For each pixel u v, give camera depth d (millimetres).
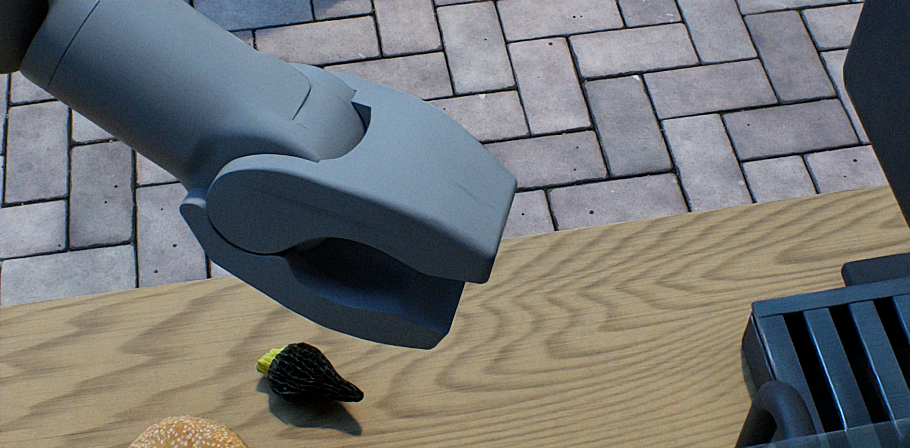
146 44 528
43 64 529
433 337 570
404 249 536
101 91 530
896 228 848
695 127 2107
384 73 2178
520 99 2147
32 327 800
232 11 2266
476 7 2271
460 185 554
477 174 567
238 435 757
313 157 533
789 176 2047
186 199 546
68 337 796
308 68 572
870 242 842
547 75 2175
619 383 779
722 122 2116
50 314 806
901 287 771
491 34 2232
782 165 2060
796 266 830
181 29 536
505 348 793
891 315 801
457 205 544
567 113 2125
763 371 753
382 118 565
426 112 578
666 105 2136
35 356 788
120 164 2057
